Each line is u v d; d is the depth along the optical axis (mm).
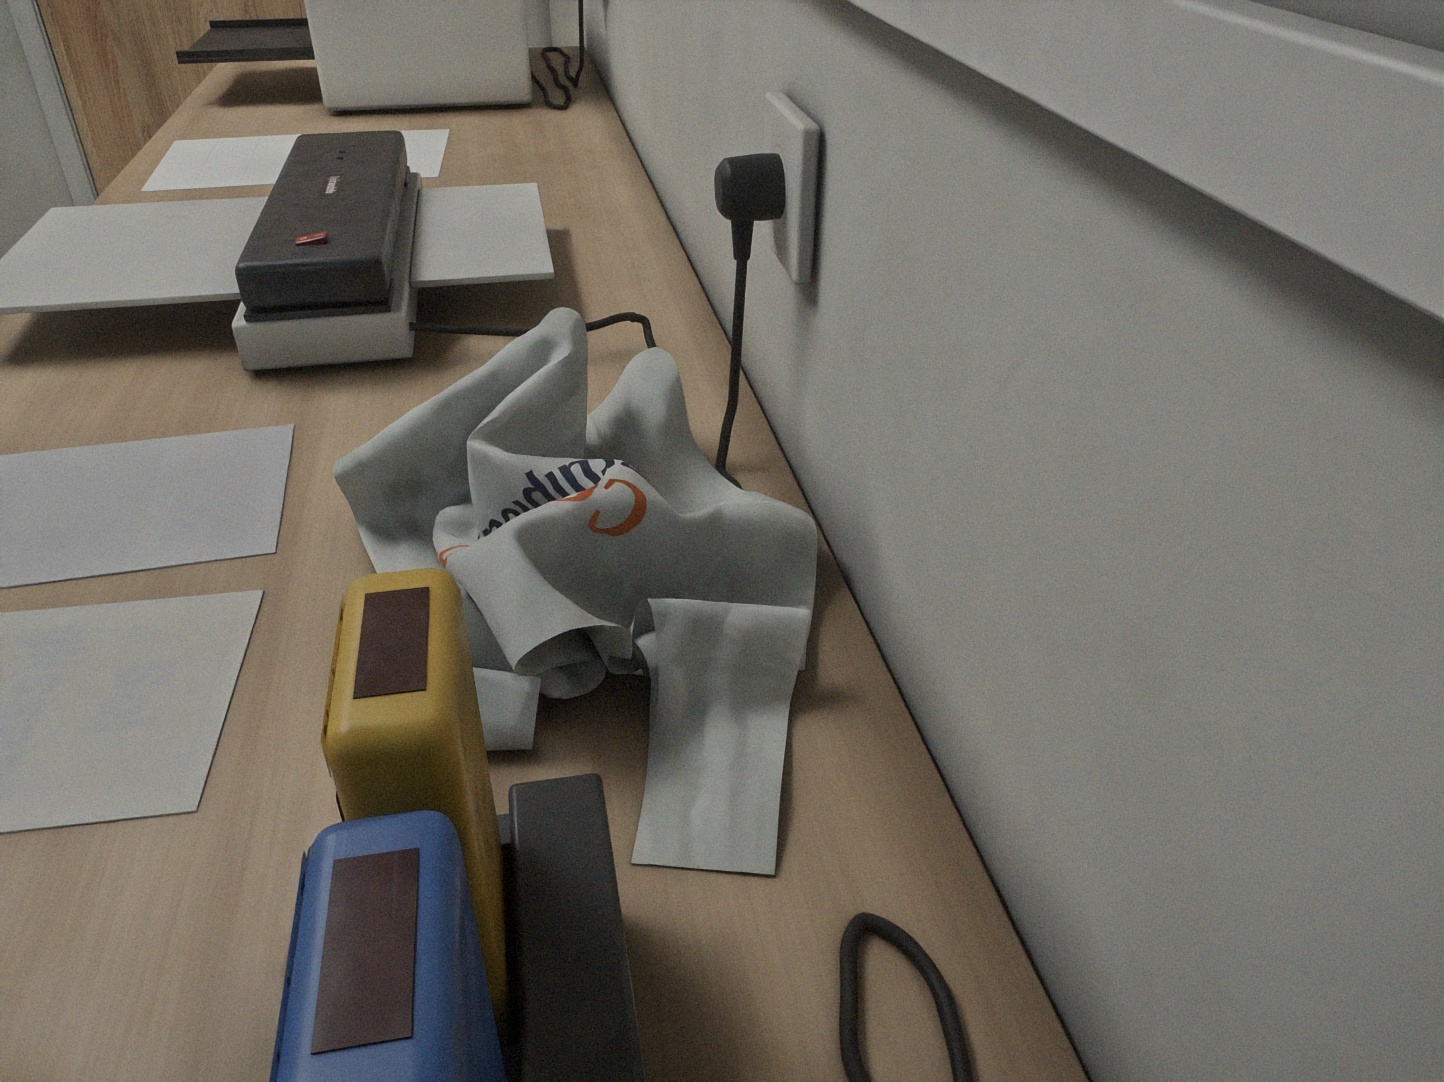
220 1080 360
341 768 243
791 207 587
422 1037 182
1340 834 238
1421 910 217
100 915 413
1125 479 309
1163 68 242
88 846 439
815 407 632
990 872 440
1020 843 408
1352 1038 241
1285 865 257
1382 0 203
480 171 1225
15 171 2764
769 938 405
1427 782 212
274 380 788
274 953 399
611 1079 284
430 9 1377
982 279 389
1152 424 293
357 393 772
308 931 199
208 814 453
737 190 590
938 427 445
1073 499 340
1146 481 298
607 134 1361
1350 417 222
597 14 1616
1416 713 213
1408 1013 223
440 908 204
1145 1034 331
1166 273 279
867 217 505
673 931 408
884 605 542
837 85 529
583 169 1234
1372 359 215
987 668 421
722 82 791
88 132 2748
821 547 616
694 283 948
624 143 1326
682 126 981
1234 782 273
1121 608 318
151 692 513
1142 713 313
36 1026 375
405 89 1423
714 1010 381
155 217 952
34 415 742
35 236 910
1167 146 243
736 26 728
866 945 403
